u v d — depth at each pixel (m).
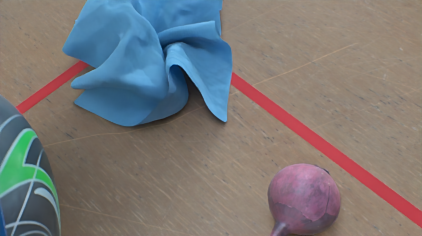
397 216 0.591
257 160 0.641
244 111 0.680
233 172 0.635
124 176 0.642
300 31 0.746
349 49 0.722
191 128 0.672
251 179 0.628
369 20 0.748
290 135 0.657
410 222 0.587
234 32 0.753
